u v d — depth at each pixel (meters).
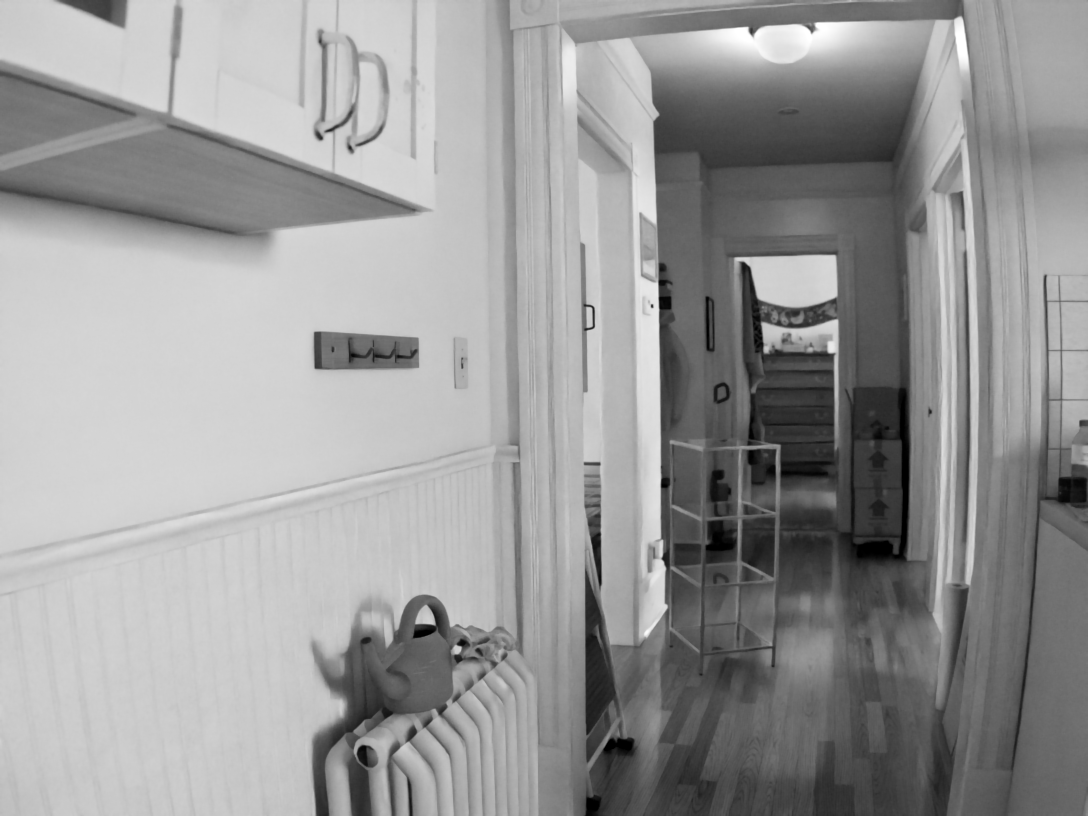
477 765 1.451
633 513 3.721
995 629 1.766
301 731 1.324
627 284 3.678
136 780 0.962
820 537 6.037
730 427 6.477
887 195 5.967
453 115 1.918
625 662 3.539
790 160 6.062
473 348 2.038
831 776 2.374
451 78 1.903
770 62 4.029
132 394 1.001
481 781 1.506
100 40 0.545
